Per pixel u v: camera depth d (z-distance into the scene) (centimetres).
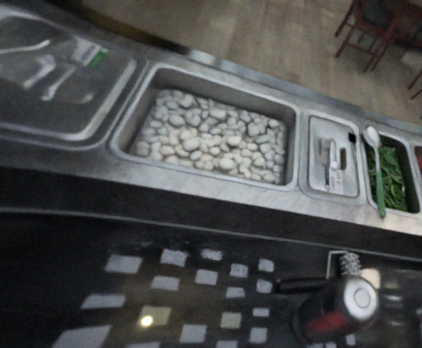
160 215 54.5
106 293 48.0
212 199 50.1
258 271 58.9
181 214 54.3
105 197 48.9
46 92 48.4
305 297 59.8
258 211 54.1
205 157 58.2
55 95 50.6
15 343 43.8
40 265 47.7
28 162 42.8
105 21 61.2
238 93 67.1
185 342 48.2
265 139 66.8
